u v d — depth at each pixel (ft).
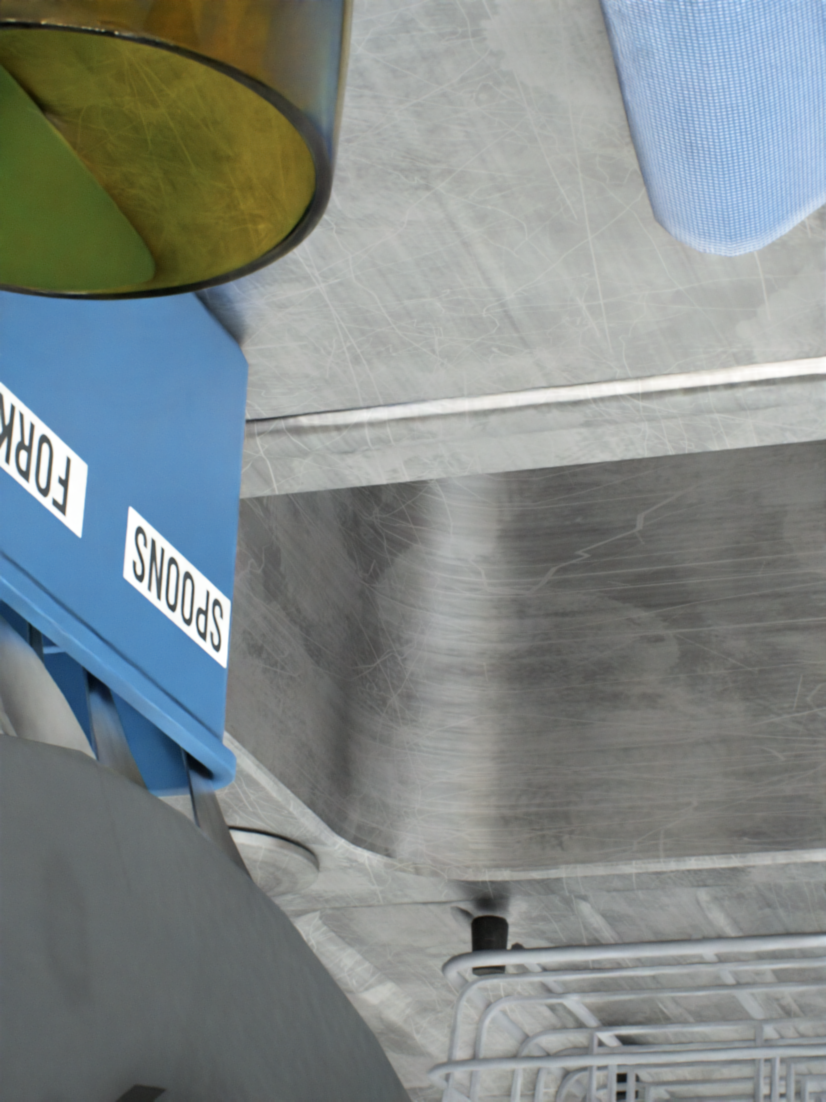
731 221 1.770
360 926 3.530
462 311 2.048
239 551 2.941
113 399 1.870
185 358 1.988
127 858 0.166
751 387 2.131
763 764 3.212
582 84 1.776
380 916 3.487
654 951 3.282
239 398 2.072
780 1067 4.094
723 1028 3.587
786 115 1.695
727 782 3.218
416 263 1.988
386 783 3.265
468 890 3.306
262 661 2.989
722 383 2.132
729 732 3.237
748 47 1.628
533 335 2.076
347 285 2.020
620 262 1.975
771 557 3.294
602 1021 3.901
